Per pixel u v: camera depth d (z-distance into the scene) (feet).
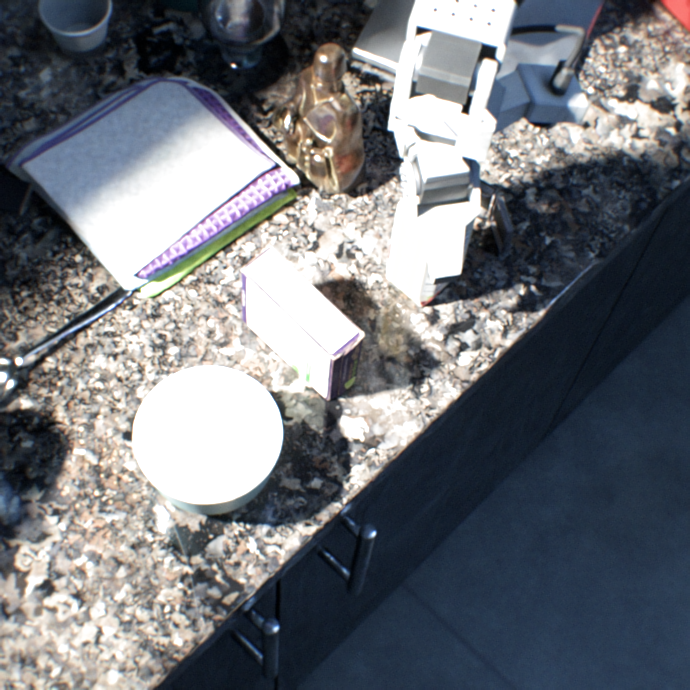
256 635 3.675
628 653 5.701
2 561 2.747
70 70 3.264
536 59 3.308
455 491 4.708
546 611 5.759
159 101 3.128
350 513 3.461
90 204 3.003
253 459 2.840
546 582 5.813
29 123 3.194
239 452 2.853
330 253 3.088
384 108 3.265
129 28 3.326
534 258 3.110
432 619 5.719
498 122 2.557
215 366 2.955
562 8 3.378
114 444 2.866
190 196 3.026
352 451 2.887
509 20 2.383
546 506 5.958
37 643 2.681
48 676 2.655
